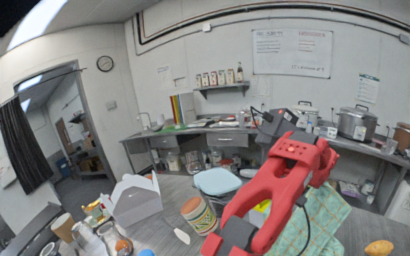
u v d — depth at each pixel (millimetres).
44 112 2458
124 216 548
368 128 1181
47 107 2418
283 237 384
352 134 1288
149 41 1211
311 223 367
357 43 781
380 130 1424
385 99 1132
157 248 502
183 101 1744
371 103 1250
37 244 711
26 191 1122
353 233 519
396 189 1285
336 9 503
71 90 1972
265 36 1059
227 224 169
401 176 1177
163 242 518
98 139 1885
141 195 532
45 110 2449
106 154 2135
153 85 1864
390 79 927
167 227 566
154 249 500
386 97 1109
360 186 1989
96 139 1864
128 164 2614
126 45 1247
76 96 2121
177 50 1365
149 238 534
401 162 1075
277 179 168
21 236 576
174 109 1848
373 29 542
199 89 1669
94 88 1357
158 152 2835
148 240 528
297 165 166
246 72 1497
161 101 2075
